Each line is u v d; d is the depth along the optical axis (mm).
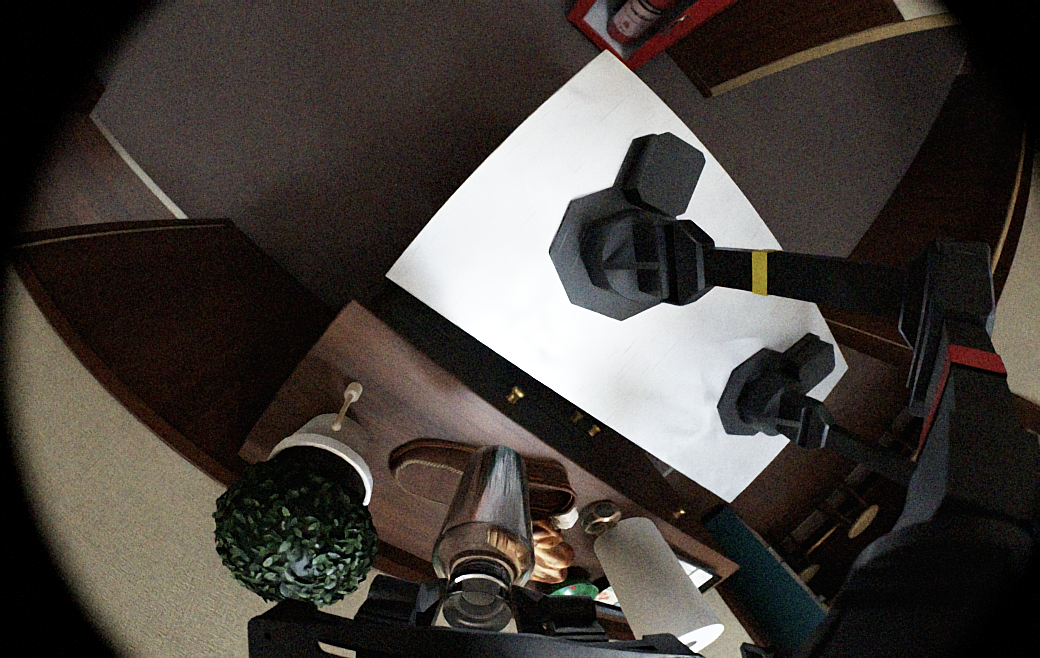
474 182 457
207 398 487
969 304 94
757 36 755
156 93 718
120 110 676
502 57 1016
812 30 597
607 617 819
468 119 1075
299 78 886
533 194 479
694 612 448
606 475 718
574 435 810
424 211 1152
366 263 1165
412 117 1033
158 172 841
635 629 477
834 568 2234
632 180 472
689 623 429
